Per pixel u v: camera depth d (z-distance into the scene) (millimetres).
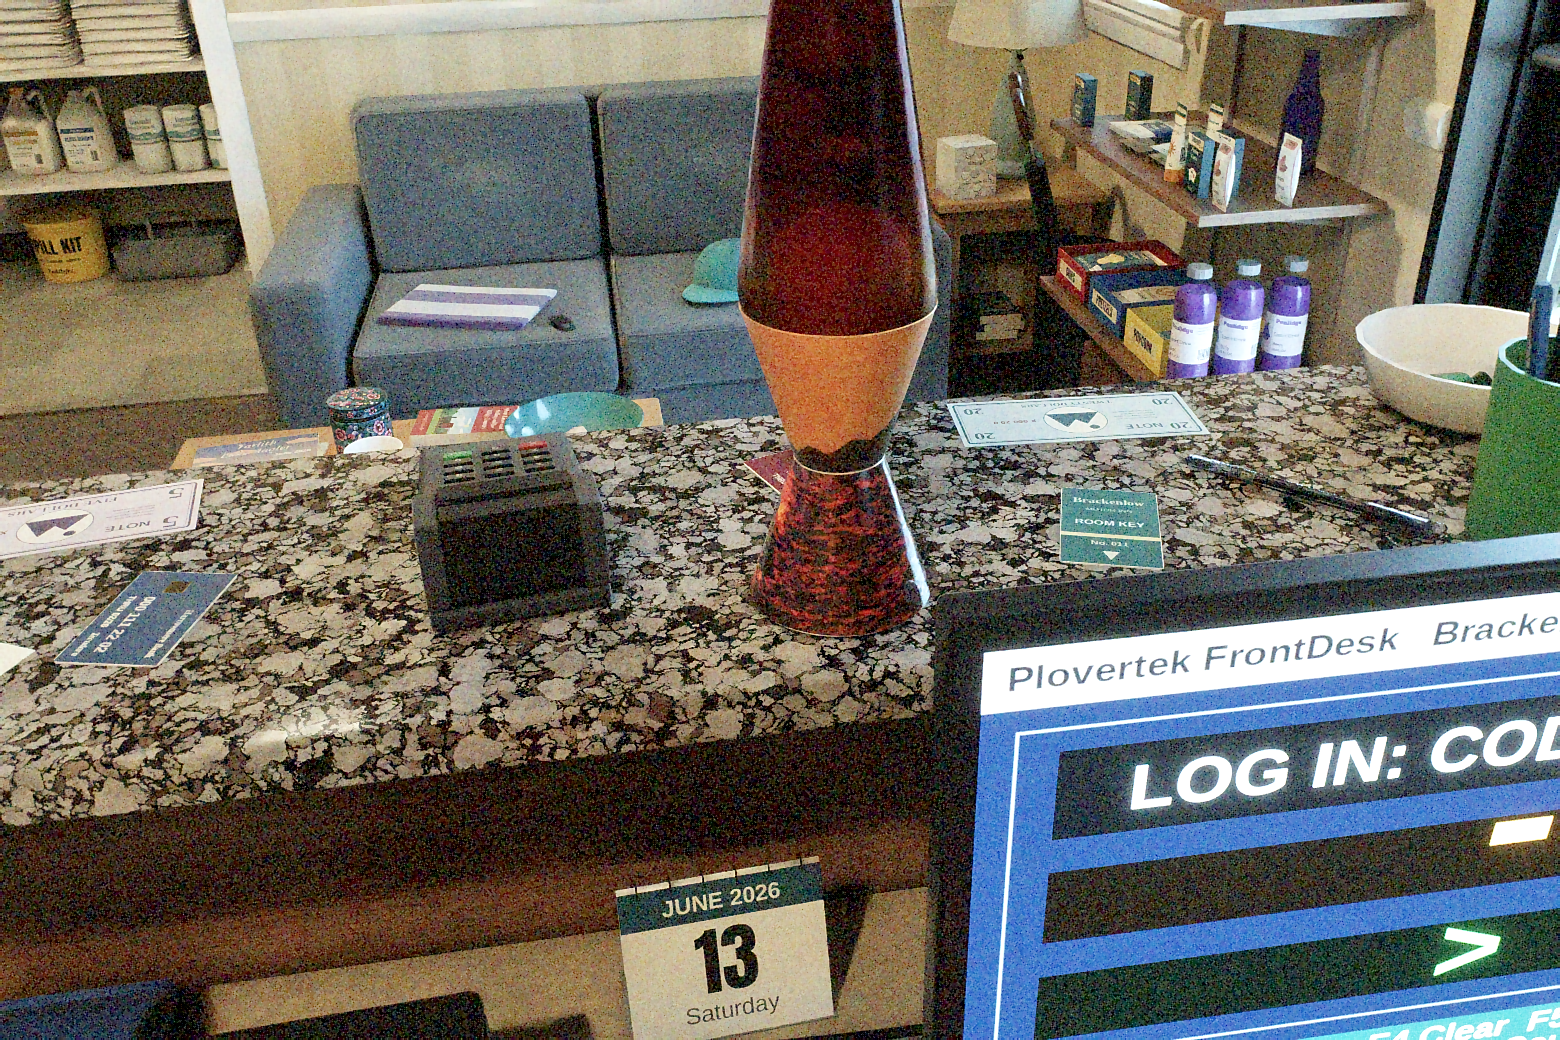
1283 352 2281
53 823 791
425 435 2328
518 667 634
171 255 4510
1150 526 736
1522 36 1887
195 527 764
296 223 2973
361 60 3212
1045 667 492
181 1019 823
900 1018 830
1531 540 520
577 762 832
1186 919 566
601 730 613
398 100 3155
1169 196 2170
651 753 838
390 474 818
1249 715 517
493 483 663
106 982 855
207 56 3140
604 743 617
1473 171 1974
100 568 726
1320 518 741
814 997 827
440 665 638
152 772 585
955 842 528
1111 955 571
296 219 3008
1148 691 504
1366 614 502
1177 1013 595
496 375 2789
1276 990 597
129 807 592
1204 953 579
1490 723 537
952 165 3154
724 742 843
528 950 886
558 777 835
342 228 2970
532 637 657
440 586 645
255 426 3468
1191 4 2026
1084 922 558
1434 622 508
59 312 4282
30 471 3268
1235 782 533
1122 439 835
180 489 806
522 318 2842
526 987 858
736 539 737
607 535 744
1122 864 545
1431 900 584
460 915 876
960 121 3518
